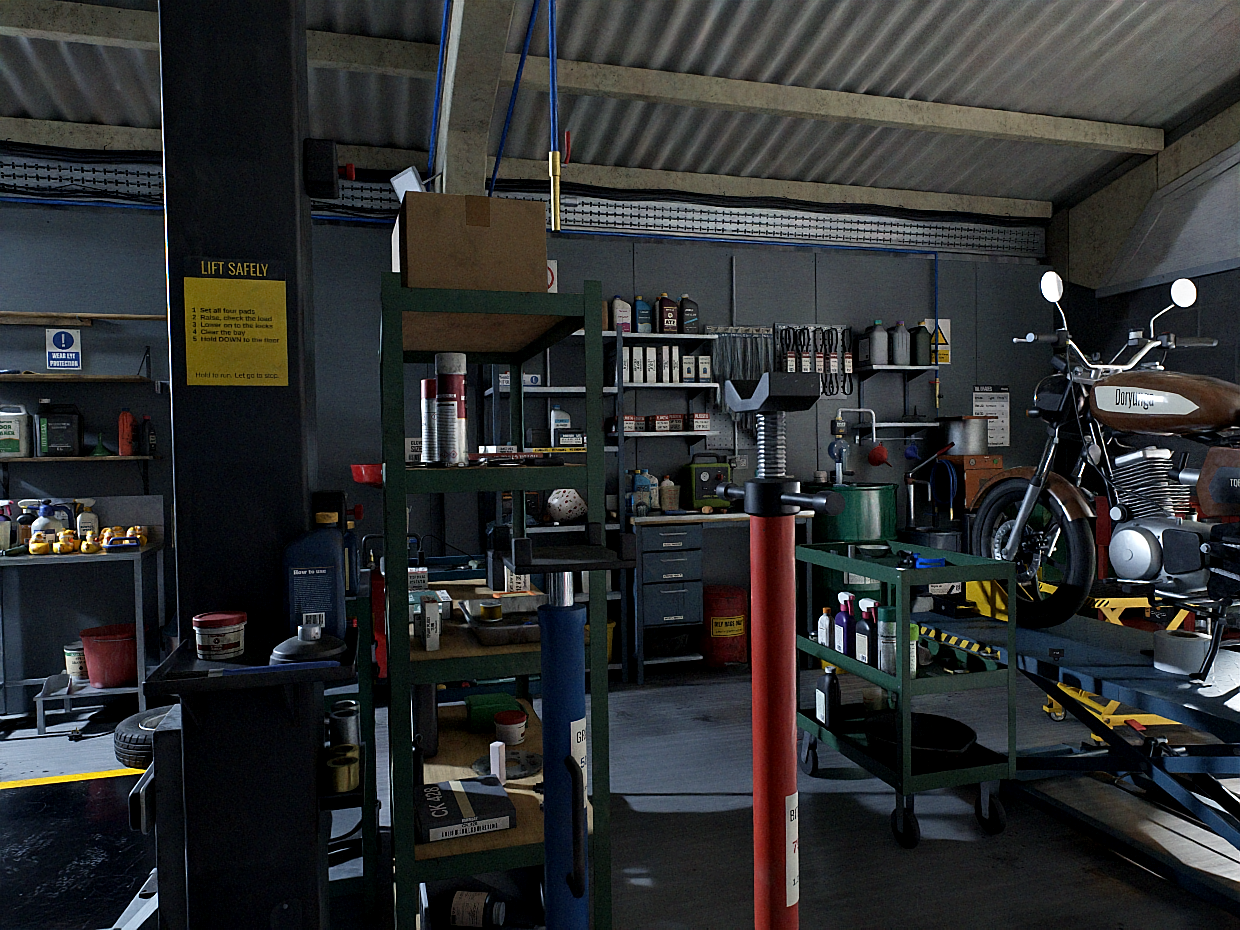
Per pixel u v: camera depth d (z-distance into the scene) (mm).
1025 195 5804
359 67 3766
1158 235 5078
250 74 1520
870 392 5470
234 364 1523
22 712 4164
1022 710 3949
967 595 3470
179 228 1494
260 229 1531
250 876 1553
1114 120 4948
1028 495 3062
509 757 2081
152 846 2718
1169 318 5015
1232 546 2355
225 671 1270
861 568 2750
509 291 1603
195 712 1453
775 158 5050
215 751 1531
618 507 4993
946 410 5636
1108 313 5429
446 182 4064
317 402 4523
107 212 4307
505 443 4812
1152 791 2958
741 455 5176
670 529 4510
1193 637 2596
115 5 3505
